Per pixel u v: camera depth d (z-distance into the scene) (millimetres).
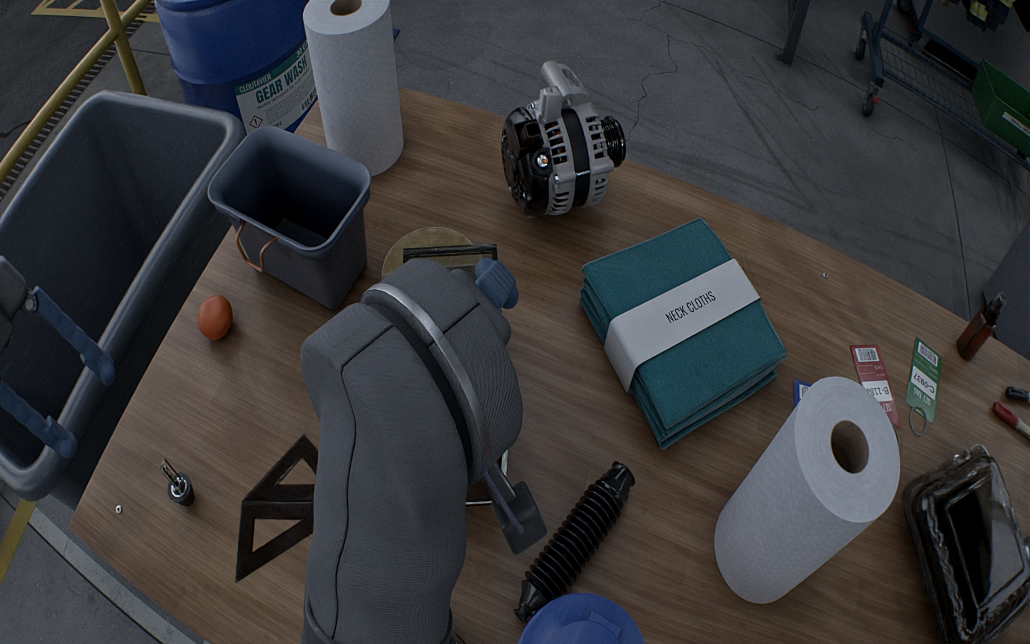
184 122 1307
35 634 1429
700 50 2514
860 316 838
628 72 2420
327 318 846
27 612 1457
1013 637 592
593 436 763
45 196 1289
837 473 485
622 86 2376
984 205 2159
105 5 1642
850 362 802
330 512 261
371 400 225
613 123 842
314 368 255
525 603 643
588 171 801
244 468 749
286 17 1672
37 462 905
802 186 2145
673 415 703
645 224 913
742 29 2616
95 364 586
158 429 773
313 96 1953
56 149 1285
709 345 743
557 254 888
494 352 247
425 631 275
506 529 356
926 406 764
